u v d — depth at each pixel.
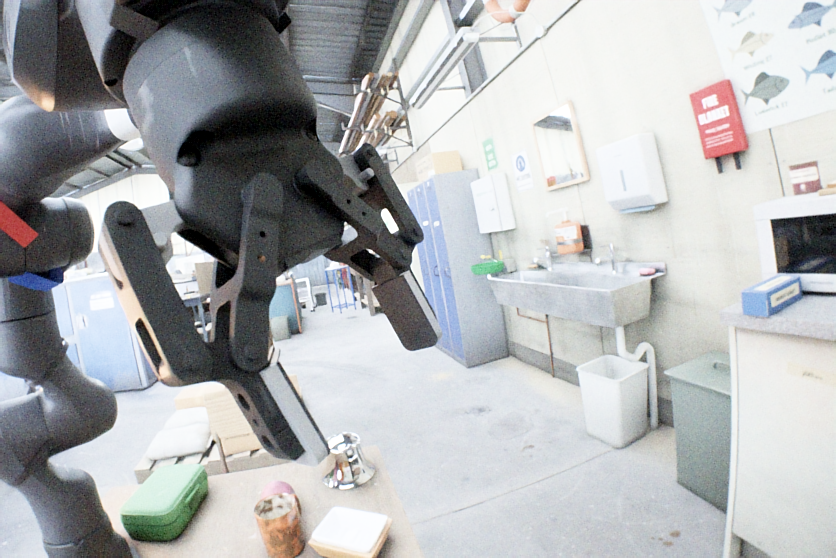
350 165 0.191
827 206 0.655
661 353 1.654
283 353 5.052
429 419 2.454
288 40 5.837
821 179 0.783
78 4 0.136
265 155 0.150
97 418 0.540
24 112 0.313
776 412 0.700
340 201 0.157
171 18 0.130
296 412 0.115
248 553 0.591
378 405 2.853
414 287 0.174
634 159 1.554
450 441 2.111
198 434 2.238
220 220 0.126
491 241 3.357
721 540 0.890
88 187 13.987
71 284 4.095
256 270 0.120
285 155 0.157
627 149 1.584
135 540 0.635
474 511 1.460
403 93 5.684
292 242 0.141
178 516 0.661
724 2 1.051
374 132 5.169
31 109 0.317
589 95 1.897
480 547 1.242
